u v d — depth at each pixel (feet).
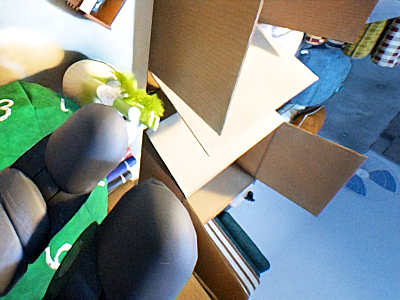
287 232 6.329
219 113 0.978
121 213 0.164
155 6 1.255
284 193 2.167
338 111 6.143
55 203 0.179
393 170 6.803
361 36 4.020
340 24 1.526
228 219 5.857
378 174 6.477
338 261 5.740
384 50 3.889
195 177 1.574
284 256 5.901
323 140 1.739
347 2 1.465
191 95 1.135
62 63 0.927
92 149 0.184
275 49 1.779
